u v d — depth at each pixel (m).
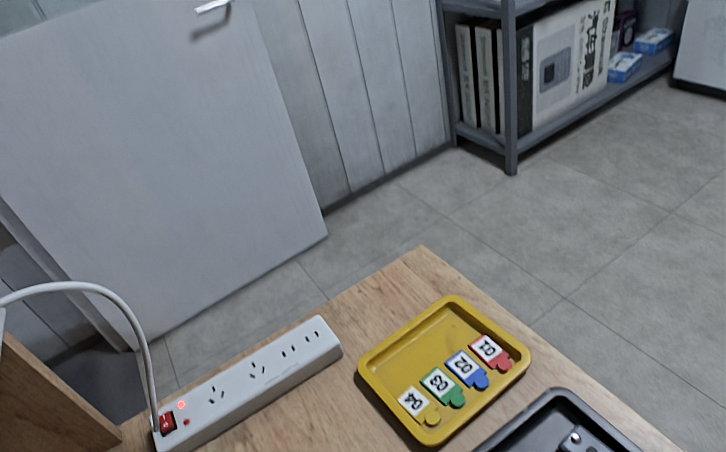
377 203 2.028
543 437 0.400
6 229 1.313
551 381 0.444
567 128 2.151
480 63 1.871
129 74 1.234
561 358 0.460
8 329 1.530
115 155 1.311
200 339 1.634
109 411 1.467
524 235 1.668
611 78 2.152
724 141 1.811
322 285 1.711
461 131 2.123
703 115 1.985
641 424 0.390
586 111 2.037
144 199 1.420
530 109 1.899
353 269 1.739
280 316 1.636
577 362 1.236
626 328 1.277
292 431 0.467
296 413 0.483
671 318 1.264
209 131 1.438
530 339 0.487
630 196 1.693
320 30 1.624
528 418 0.401
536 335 0.489
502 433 0.395
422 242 1.767
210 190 1.533
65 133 1.210
